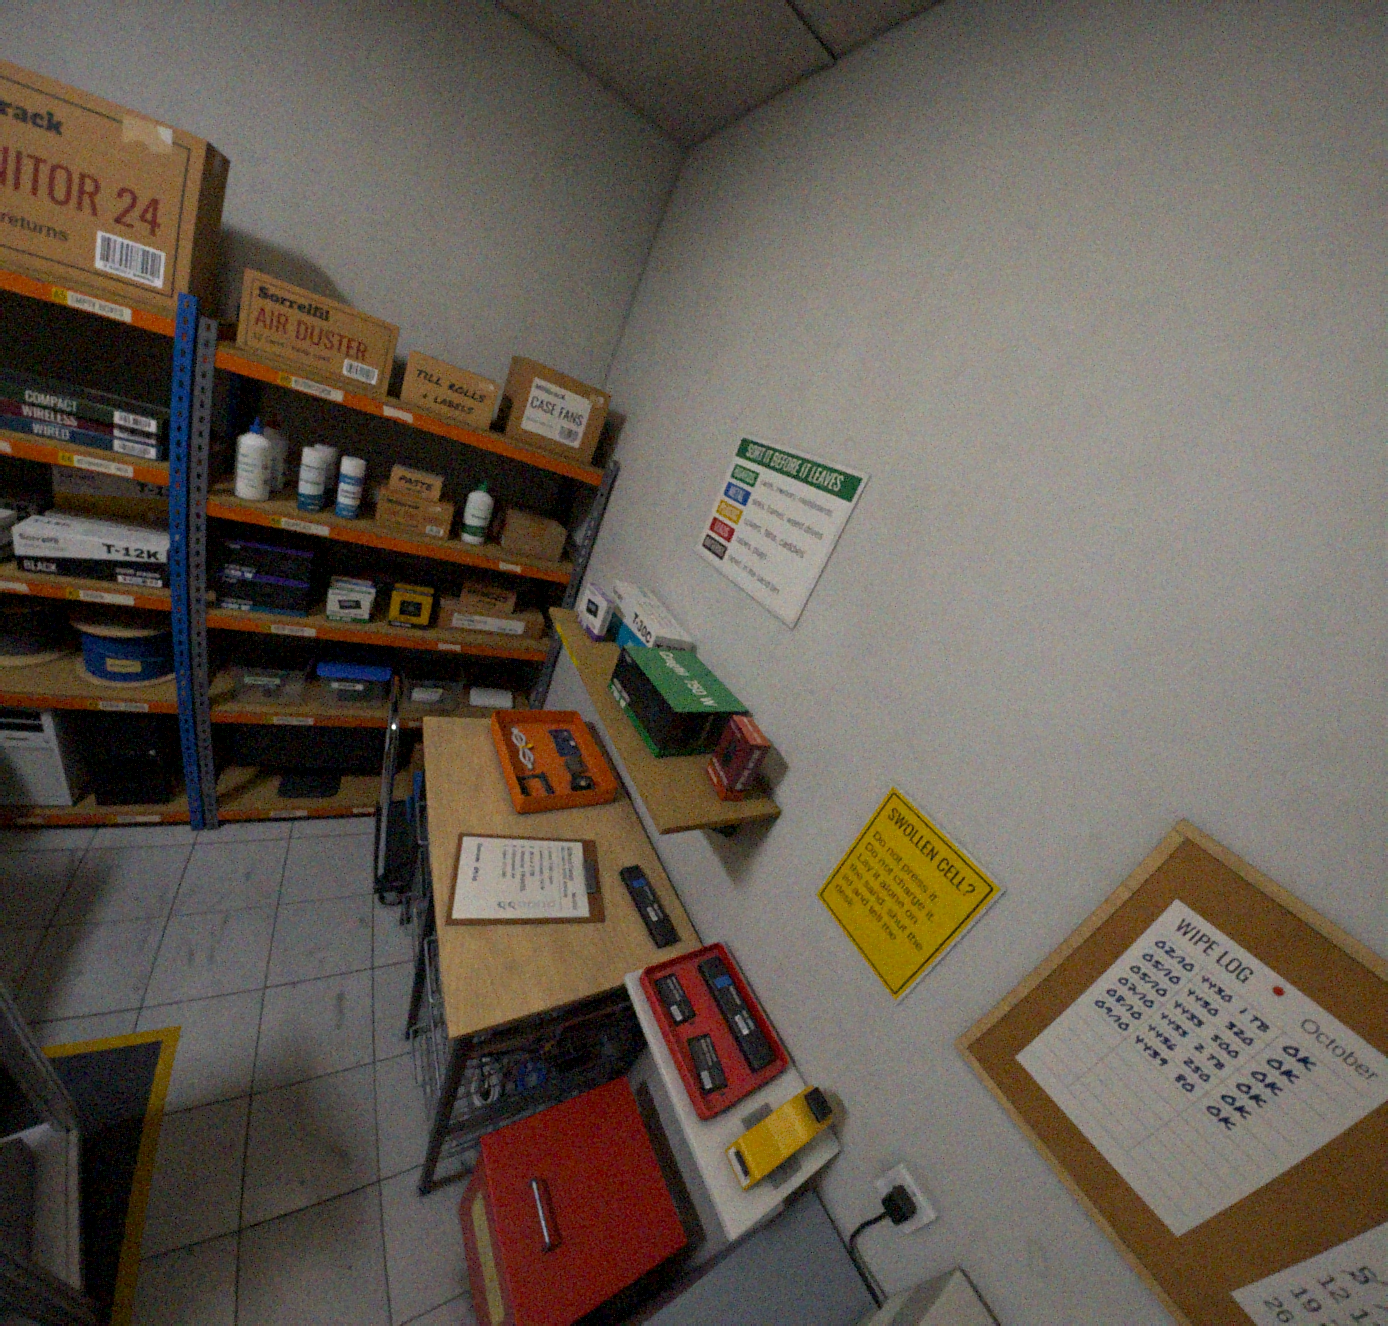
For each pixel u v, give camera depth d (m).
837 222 0.945
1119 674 0.508
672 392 1.444
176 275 0.913
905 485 0.760
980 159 0.692
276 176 1.141
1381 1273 0.267
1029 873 0.556
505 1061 1.367
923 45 0.798
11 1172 0.599
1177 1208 0.382
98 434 0.958
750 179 1.242
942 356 0.726
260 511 1.204
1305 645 0.388
